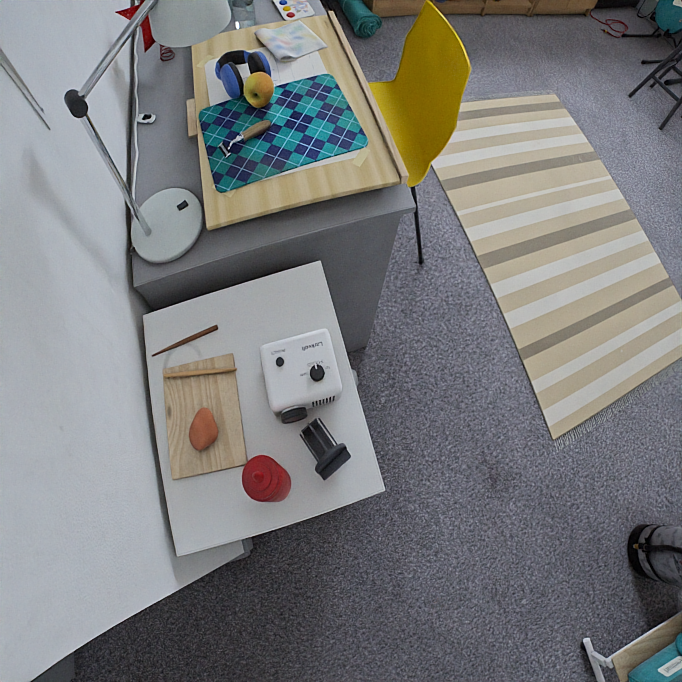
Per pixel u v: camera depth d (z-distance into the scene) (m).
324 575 1.198
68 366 0.430
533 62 2.212
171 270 0.707
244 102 0.810
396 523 1.267
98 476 0.440
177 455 0.624
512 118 1.968
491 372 1.467
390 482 1.313
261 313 0.732
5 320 0.324
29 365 0.349
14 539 0.275
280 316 0.732
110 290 0.614
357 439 0.666
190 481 0.623
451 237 1.661
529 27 2.375
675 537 1.071
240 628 1.119
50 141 0.465
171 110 0.853
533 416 1.417
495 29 2.311
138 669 1.044
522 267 1.630
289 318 0.732
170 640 1.084
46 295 0.407
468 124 1.913
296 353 0.645
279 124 0.789
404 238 1.642
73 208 0.513
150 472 0.614
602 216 1.783
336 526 1.254
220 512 0.610
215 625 1.115
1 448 0.286
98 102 0.669
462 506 1.295
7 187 0.360
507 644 1.135
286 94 0.824
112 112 0.748
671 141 2.086
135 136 0.814
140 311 0.752
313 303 0.745
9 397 0.309
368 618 1.156
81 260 0.518
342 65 0.877
